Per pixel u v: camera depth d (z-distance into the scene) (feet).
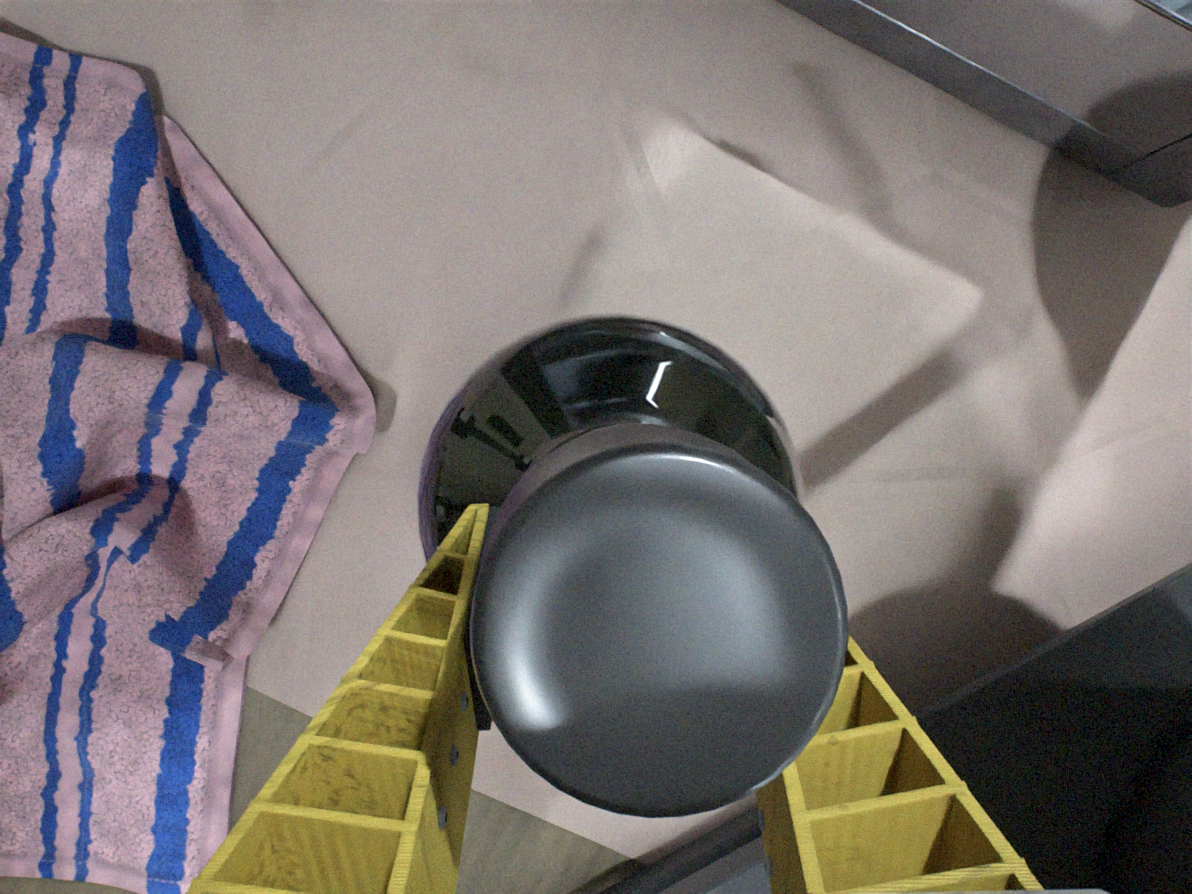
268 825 0.330
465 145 1.214
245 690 1.231
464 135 1.214
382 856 0.326
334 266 1.215
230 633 1.135
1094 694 1.103
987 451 1.247
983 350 1.243
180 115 1.203
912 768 0.348
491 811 1.246
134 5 1.197
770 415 0.569
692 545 0.249
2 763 1.212
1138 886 1.044
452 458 0.551
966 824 0.317
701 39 1.219
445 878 0.359
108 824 1.216
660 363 0.546
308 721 1.235
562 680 0.248
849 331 1.237
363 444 1.126
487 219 1.218
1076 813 1.107
